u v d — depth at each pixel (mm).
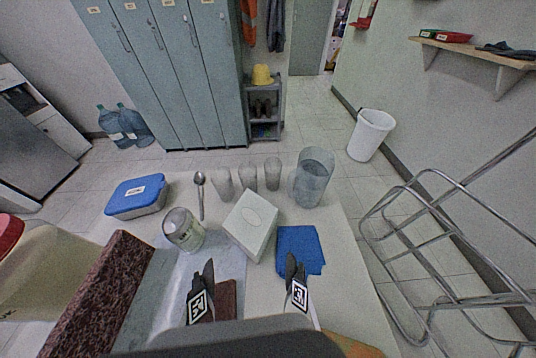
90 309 218
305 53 3207
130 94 1235
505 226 769
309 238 364
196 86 1225
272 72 1554
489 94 815
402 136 1390
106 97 1625
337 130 1958
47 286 230
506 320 741
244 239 303
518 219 723
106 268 244
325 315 280
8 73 1164
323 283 313
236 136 1595
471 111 897
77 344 200
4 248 191
